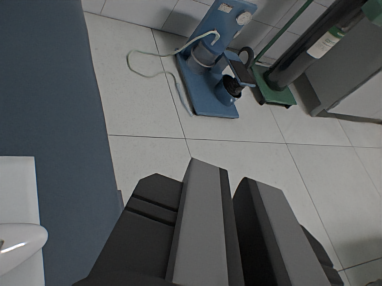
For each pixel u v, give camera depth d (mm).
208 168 57
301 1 1737
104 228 253
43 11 331
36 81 285
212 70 1607
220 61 1566
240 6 1421
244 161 1460
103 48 1376
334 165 1816
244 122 1604
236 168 1411
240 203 58
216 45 1465
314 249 52
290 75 1694
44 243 203
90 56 347
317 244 54
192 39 1510
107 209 262
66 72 308
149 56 1498
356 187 1815
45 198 240
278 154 1611
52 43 319
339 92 1802
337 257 1446
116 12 1482
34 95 277
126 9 1483
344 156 1920
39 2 335
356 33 1736
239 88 1483
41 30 319
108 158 291
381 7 1291
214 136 1444
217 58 1565
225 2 1380
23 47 297
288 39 1971
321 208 1565
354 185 1815
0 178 227
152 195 50
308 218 1481
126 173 1125
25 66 287
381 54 1632
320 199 1596
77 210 248
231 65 1474
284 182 1525
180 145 1316
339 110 1889
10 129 252
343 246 1504
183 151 1308
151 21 1579
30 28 313
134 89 1345
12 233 189
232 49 1899
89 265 233
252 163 1480
